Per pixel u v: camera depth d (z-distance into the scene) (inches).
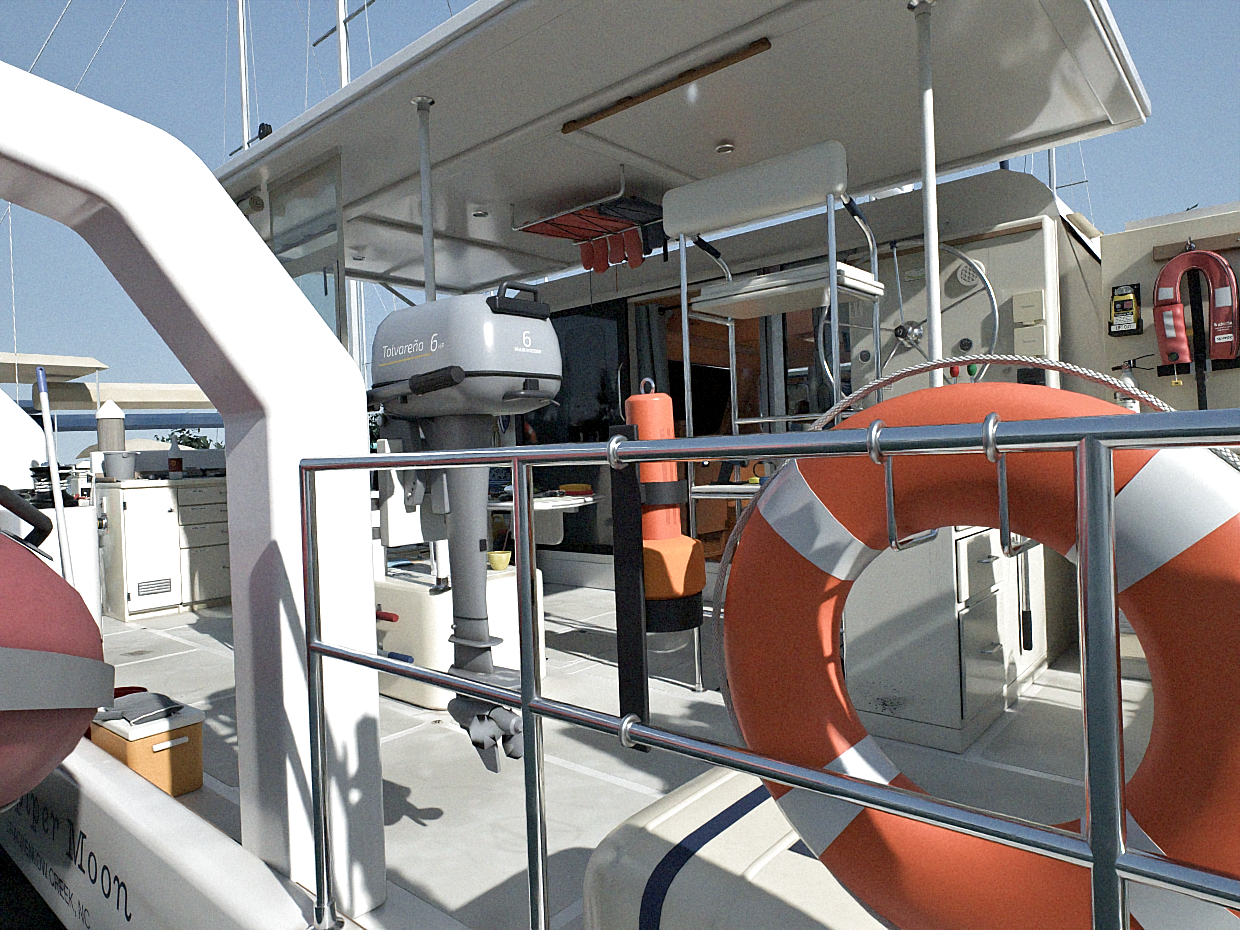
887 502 26.04
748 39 95.93
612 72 105.32
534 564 36.71
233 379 56.76
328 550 60.16
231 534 61.91
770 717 30.17
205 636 167.61
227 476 62.07
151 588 190.55
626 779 85.95
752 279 109.93
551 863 68.86
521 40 96.32
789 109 119.08
